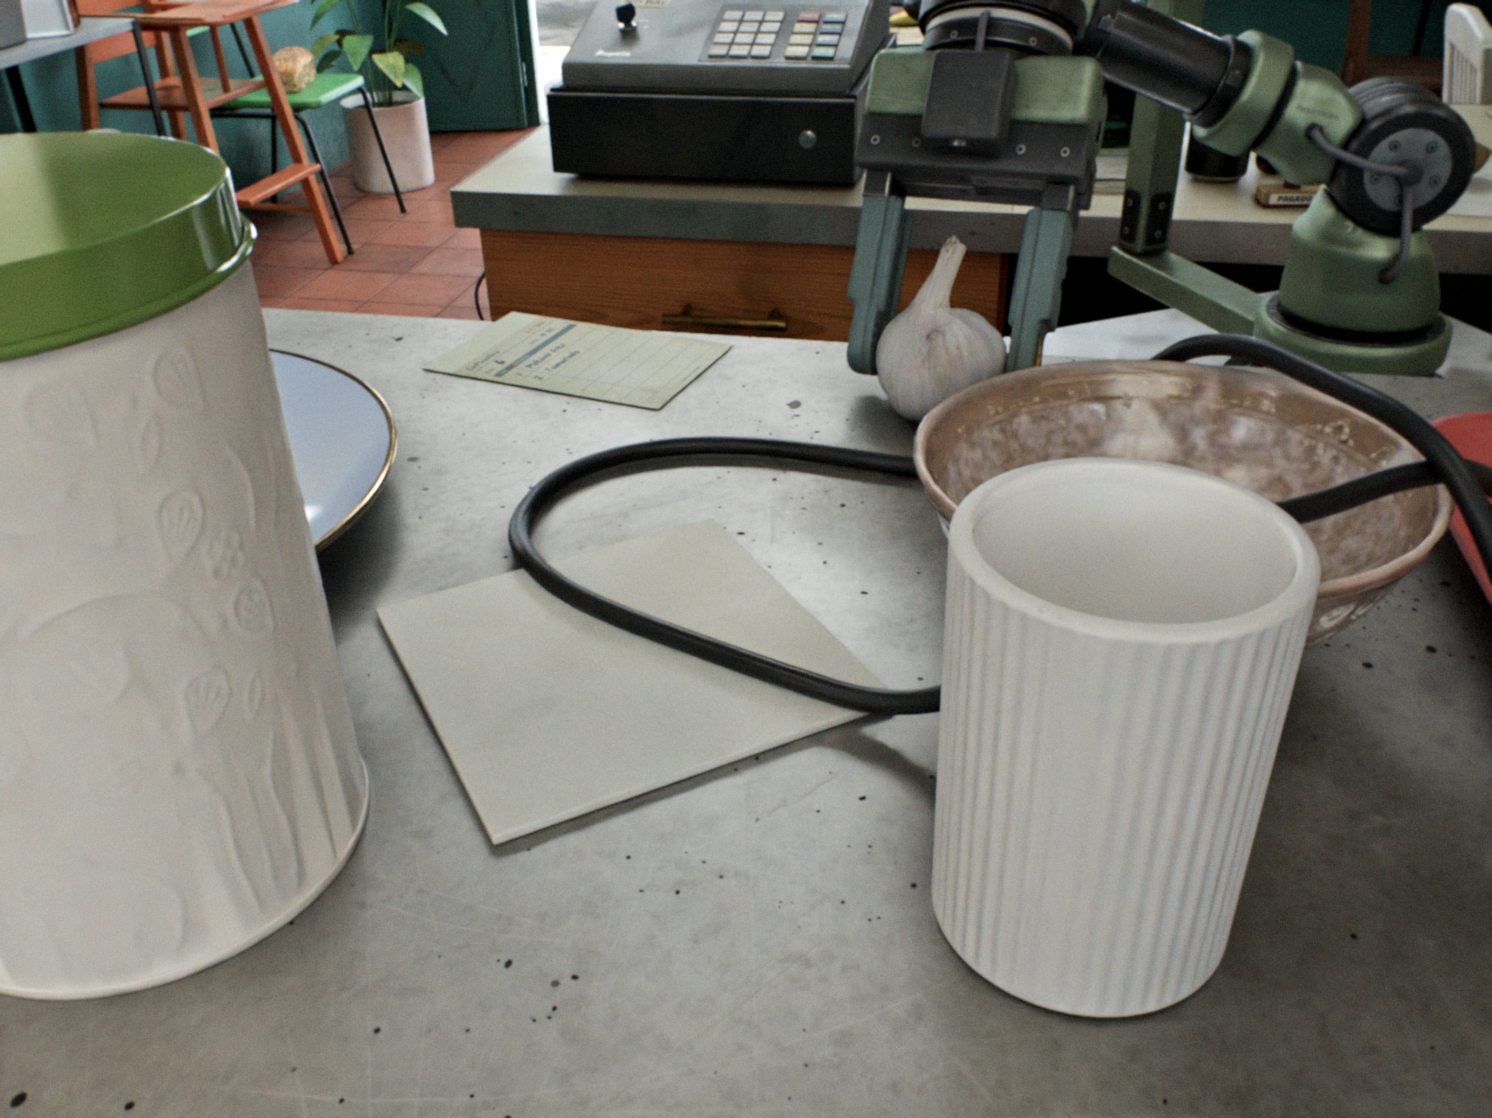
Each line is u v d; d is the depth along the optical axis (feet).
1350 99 2.836
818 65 4.593
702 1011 0.986
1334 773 1.197
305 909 1.083
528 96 18.263
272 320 2.241
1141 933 0.923
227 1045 0.970
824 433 1.820
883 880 1.096
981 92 1.711
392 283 13.027
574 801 1.170
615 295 4.950
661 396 1.929
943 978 1.007
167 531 0.878
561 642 1.382
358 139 15.460
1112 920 0.914
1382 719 1.261
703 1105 0.917
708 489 1.688
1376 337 3.021
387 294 12.759
